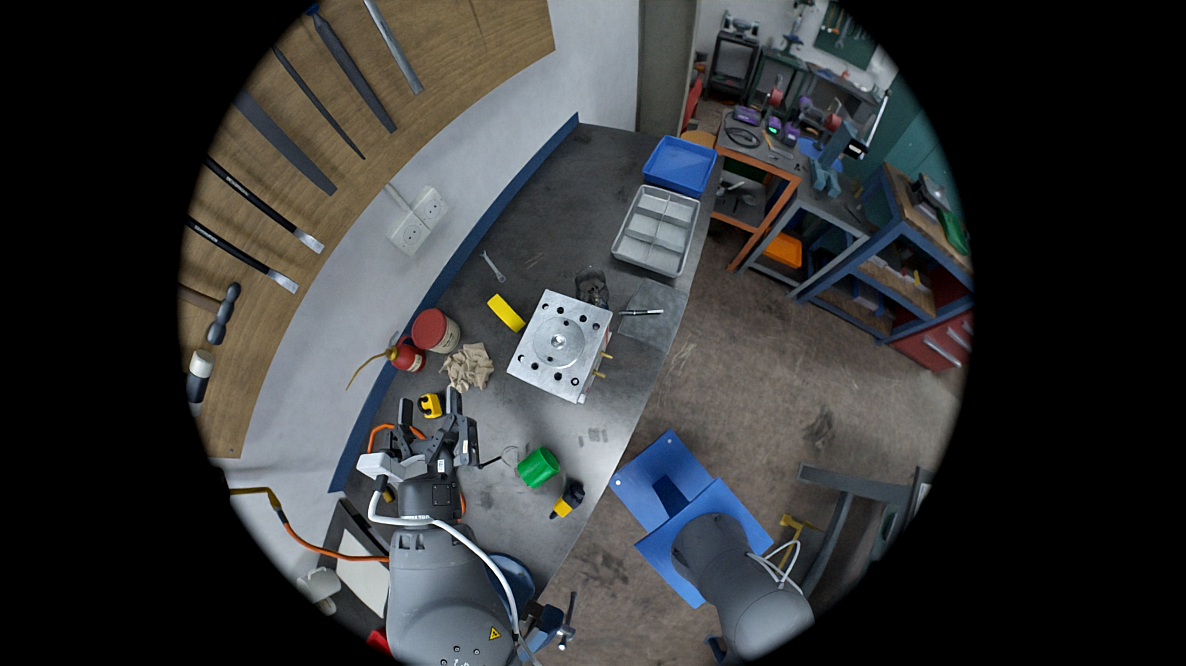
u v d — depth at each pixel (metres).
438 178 0.577
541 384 0.453
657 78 1.428
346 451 0.539
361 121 0.315
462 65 0.425
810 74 1.711
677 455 1.186
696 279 1.581
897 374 1.065
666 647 0.695
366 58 0.254
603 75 1.043
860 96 1.276
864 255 0.841
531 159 0.883
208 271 0.163
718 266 1.597
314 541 0.415
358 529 0.480
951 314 0.594
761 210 1.214
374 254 0.498
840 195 0.856
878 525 0.699
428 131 0.451
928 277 0.783
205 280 0.161
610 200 0.825
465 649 0.088
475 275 0.772
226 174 0.138
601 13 0.758
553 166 0.935
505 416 0.596
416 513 0.187
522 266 0.762
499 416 0.597
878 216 0.942
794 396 1.202
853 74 1.352
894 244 0.906
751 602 0.211
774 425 1.164
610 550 1.029
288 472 0.359
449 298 0.752
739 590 0.248
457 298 0.748
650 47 1.238
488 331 0.692
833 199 0.851
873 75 1.183
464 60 0.421
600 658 0.706
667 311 0.650
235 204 0.179
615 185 0.852
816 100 1.919
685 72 1.295
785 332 1.359
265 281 0.262
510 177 0.835
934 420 0.822
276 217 0.228
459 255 0.765
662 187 0.826
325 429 0.469
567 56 0.755
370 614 0.345
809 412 1.145
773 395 1.231
